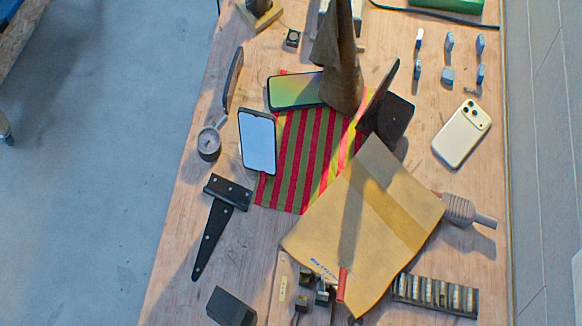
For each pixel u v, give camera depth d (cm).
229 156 115.2
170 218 108.9
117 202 198.3
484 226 108.8
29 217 195.4
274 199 110.7
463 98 122.2
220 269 104.5
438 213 107.1
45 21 234.9
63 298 182.8
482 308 101.7
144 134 210.9
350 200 110.5
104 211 196.7
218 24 130.8
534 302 93.2
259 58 126.5
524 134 108.6
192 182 112.5
